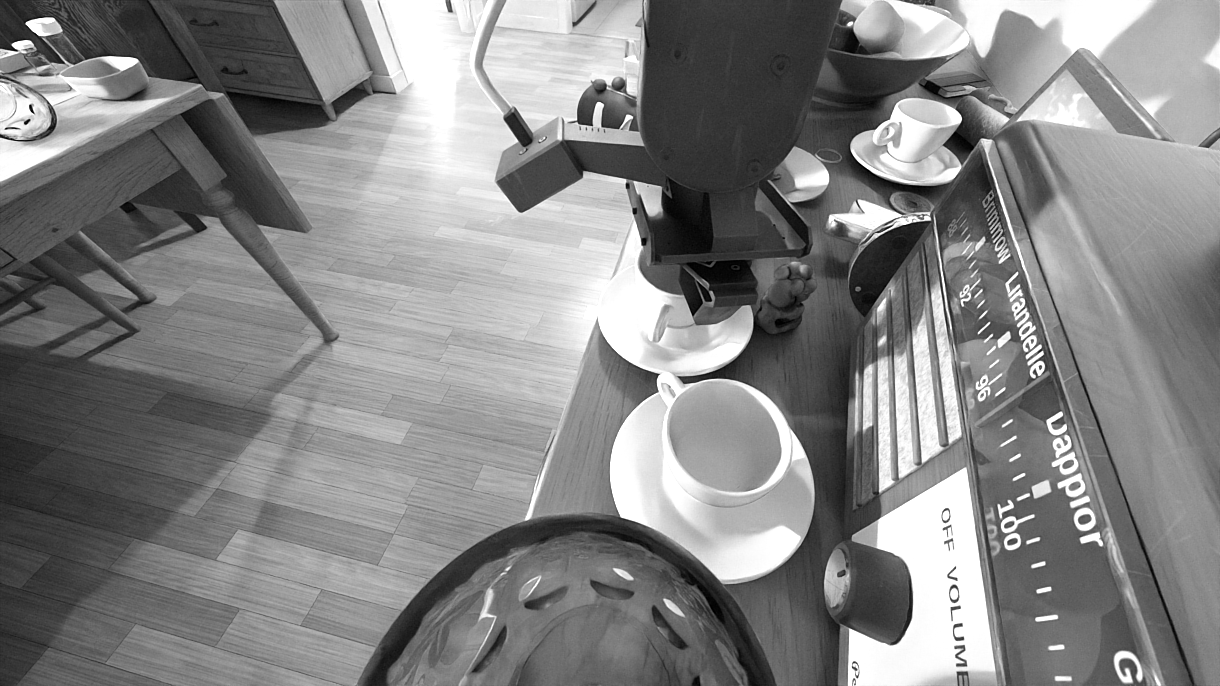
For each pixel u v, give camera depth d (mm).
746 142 160
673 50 144
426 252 1681
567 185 231
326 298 1516
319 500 1093
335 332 1398
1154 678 76
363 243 1702
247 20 1949
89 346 1358
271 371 1324
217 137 969
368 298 1523
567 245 1735
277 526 1052
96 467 1125
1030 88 617
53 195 732
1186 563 82
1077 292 126
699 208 243
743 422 250
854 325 350
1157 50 442
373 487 1117
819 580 235
